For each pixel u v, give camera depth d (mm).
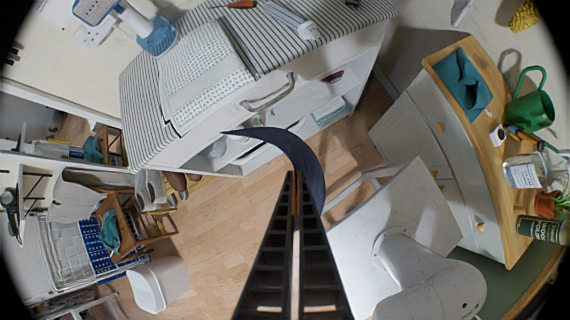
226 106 430
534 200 237
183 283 1146
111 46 364
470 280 135
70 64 289
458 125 358
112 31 325
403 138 699
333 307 1045
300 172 126
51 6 123
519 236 242
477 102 275
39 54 177
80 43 269
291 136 236
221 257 1211
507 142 284
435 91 385
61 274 507
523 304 137
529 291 145
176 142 440
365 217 444
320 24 343
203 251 1239
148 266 963
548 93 159
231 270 1190
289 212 95
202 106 349
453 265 177
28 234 396
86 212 834
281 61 350
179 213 1301
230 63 331
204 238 1246
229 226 1223
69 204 656
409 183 431
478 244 398
